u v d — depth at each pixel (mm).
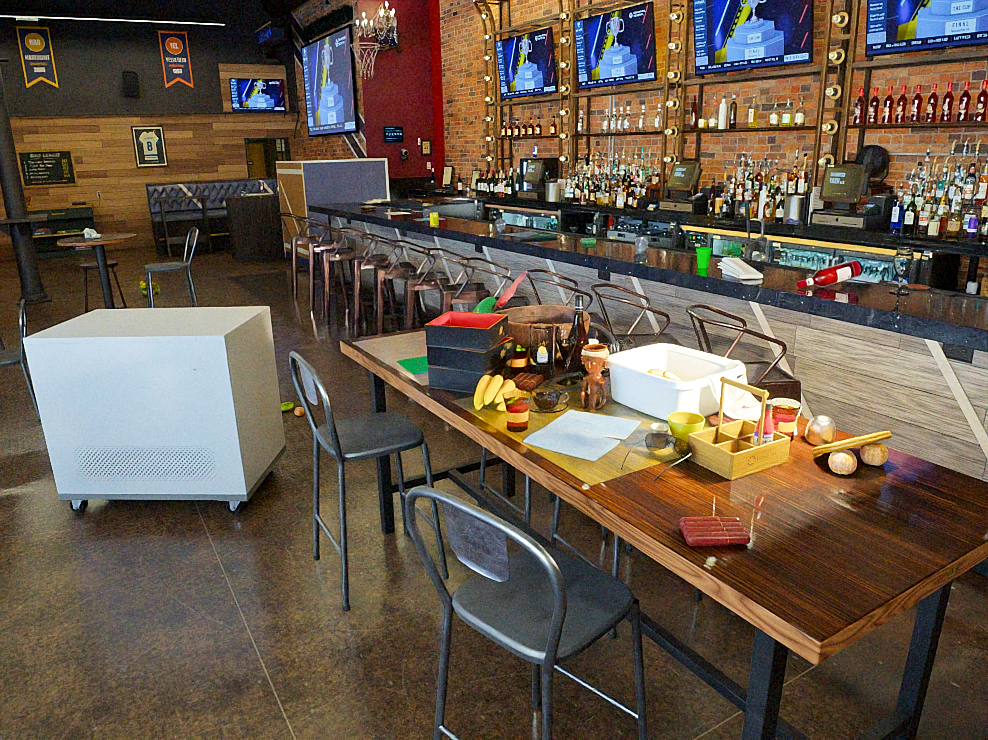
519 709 2231
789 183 6340
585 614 1692
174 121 13808
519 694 2294
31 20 10694
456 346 2371
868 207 5420
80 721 2188
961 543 1436
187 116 13907
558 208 8606
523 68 9454
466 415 2207
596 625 1647
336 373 5689
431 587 2876
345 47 11979
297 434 4470
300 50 14246
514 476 3593
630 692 2291
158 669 2422
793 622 1214
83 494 3426
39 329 7396
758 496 1659
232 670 2418
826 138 6288
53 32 12411
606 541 3188
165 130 13766
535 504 3535
